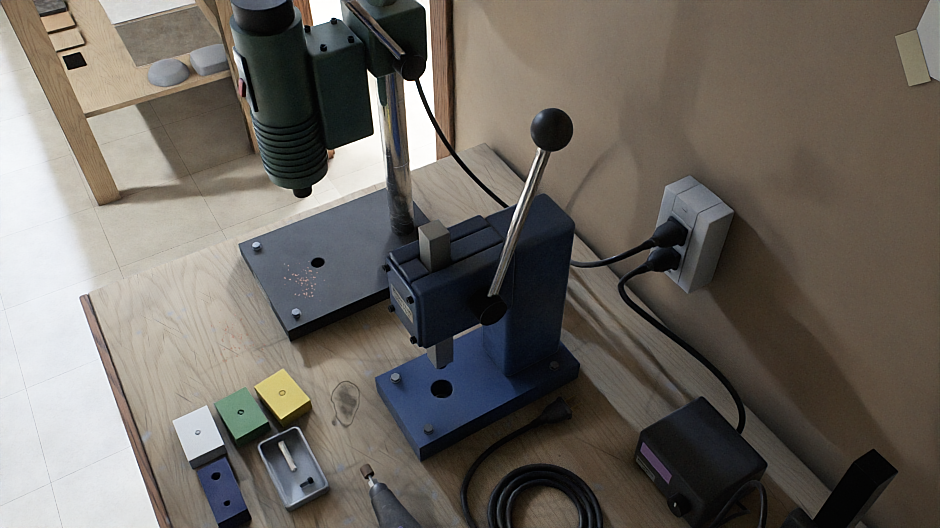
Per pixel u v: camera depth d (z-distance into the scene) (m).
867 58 0.640
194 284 1.070
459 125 1.377
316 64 0.833
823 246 0.756
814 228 0.757
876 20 0.621
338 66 0.849
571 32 0.978
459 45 1.259
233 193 2.542
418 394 0.913
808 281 0.791
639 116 0.924
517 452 0.896
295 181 0.917
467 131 1.358
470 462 0.887
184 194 2.538
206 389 0.954
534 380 0.927
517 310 0.840
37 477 1.861
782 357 0.869
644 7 0.845
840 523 0.560
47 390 2.026
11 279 2.286
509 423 0.922
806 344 0.829
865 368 0.771
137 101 2.391
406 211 1.072
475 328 1.018
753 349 0.908
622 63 0.914
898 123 0.638
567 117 0.643
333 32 0.862
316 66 0.835
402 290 0.757
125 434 1.938
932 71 0.598
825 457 0.873
